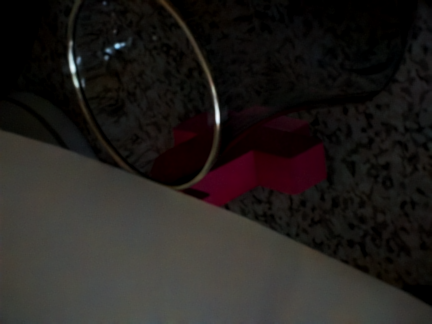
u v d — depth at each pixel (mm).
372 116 367
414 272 379
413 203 368
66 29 473
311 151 364
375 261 391
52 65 491
